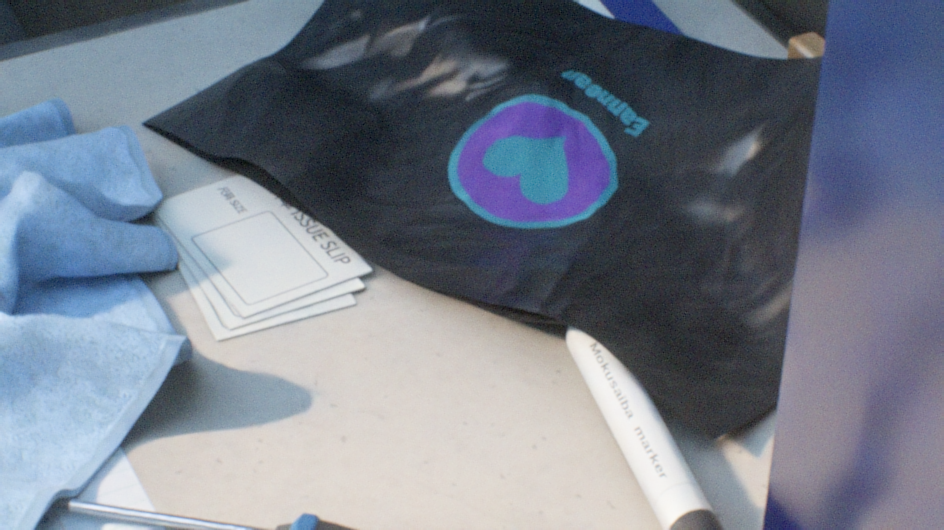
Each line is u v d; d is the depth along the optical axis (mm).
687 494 620
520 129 773
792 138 733
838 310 531
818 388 551
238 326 701
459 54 800
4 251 686
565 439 661
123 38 850
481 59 797
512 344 698
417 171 771
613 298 704
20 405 650
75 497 639
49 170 739
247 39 850
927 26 464
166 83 824
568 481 646
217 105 797
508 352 695
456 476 647
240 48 845
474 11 815
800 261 542
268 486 644
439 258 727
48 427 652
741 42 850
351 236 735
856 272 519
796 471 575
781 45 849
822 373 547
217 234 740
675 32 827
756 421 668
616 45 807
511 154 766
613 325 680
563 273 715
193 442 659
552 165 765
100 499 638
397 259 727
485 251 730
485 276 714
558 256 724
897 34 475
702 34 855
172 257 726
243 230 742
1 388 647
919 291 496
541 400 676
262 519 632
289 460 653
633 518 633
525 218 749
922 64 469
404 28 817
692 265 726
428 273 717
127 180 754
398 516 633
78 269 704
